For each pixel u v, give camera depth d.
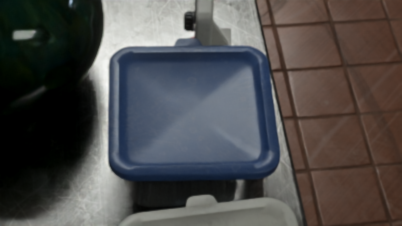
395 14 2.615
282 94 2.411
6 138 1.160
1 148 1.150
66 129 1.173
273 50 2.507
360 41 2.542
